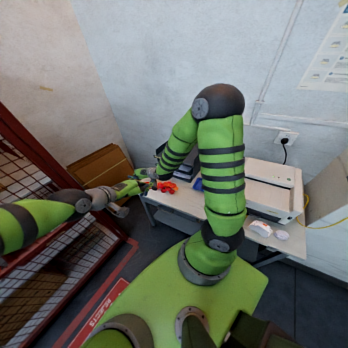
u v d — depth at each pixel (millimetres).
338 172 734
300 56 607
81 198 279
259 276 486
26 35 761
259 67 687
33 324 902
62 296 947
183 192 918
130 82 1053
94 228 1262
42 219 215
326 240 800
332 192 711
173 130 393
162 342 383
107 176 1442
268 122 838
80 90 1069
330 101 663
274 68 652
